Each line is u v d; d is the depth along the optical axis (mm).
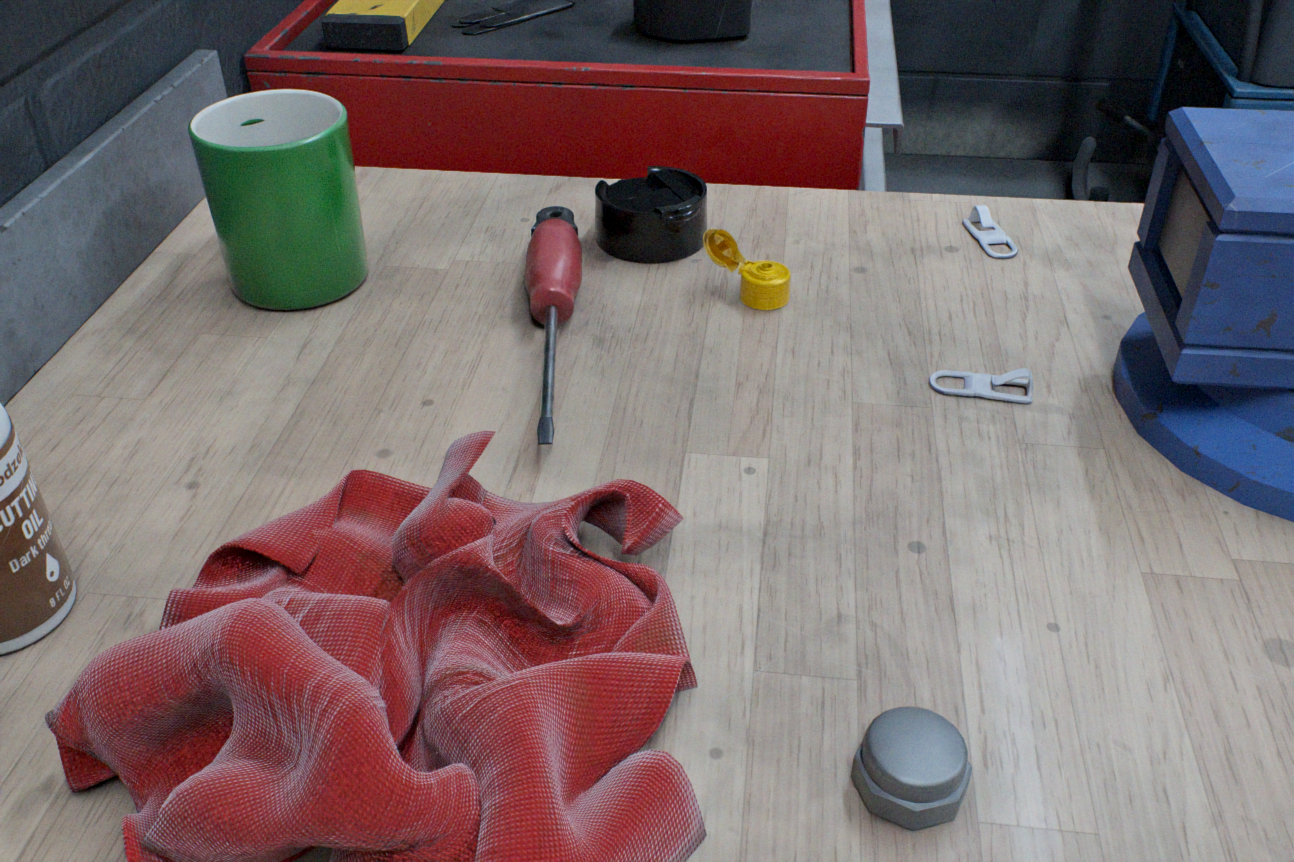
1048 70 2821
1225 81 2174
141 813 375
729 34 868
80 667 448
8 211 585
